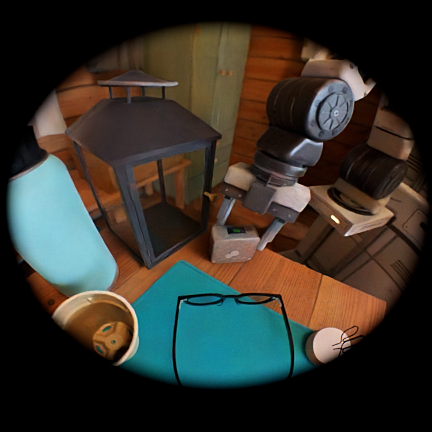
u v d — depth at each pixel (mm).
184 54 778
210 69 903
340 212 409
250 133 1459
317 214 1515
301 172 211
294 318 249
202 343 212
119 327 212
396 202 420
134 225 215
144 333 214
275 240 1226
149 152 172
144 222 227
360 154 378
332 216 429
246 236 280
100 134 168
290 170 204
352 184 420
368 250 564
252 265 322
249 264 323
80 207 178
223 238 272
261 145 223
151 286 270
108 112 176
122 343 196
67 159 893
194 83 861
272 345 215
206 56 826
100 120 177
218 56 889
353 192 447
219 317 242
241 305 260
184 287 275
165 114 193
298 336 226
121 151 155
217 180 1646
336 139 1156
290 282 299
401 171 331
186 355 198
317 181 1392
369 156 363
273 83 1156
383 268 516
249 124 1420
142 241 242
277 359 200
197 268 305
